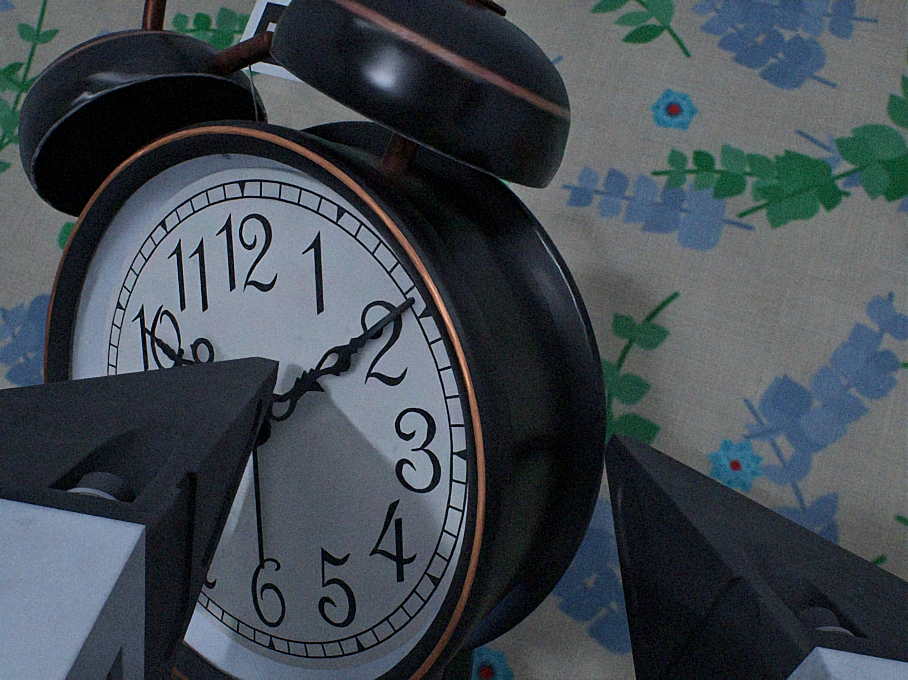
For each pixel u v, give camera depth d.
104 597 0.052
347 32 0.096
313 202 0.124
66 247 0.146
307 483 0.134
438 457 0.118
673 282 0.362
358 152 0.125
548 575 0.140
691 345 0.353
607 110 0.387
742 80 0.385
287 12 0.105
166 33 0.140
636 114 0.385
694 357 0.352
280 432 0.136
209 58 0.142
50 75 0.132
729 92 0.384
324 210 0.123
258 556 0.143
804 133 0.374
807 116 0.376
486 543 0.104
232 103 0.171
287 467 0.136
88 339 0.159
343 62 0.096
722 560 0.085
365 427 0.125
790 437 0.339
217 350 0.142
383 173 0.118
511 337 0.115
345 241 0.122
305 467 0.134
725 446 0.340
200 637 0.152
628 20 0.399
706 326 0.355
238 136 0.118
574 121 0.388
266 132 0.114
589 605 0.329
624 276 0.365
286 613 0.141
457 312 0.102
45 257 0.396
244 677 0.143
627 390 0.351
